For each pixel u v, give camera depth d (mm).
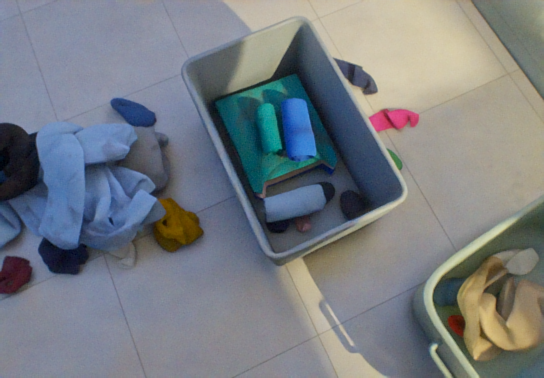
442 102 1350
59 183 1039
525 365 1105
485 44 1412
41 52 1415
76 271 1184
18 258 1204
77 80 1383
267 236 1214
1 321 1164
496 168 1284
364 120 1046
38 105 1358
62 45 1423
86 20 1452
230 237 1228
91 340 1148
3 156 1155
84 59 1406
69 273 1176
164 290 1185
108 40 1427
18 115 1348
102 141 1130
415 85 1369
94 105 1356
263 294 1180
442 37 1421
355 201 1192
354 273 1195
